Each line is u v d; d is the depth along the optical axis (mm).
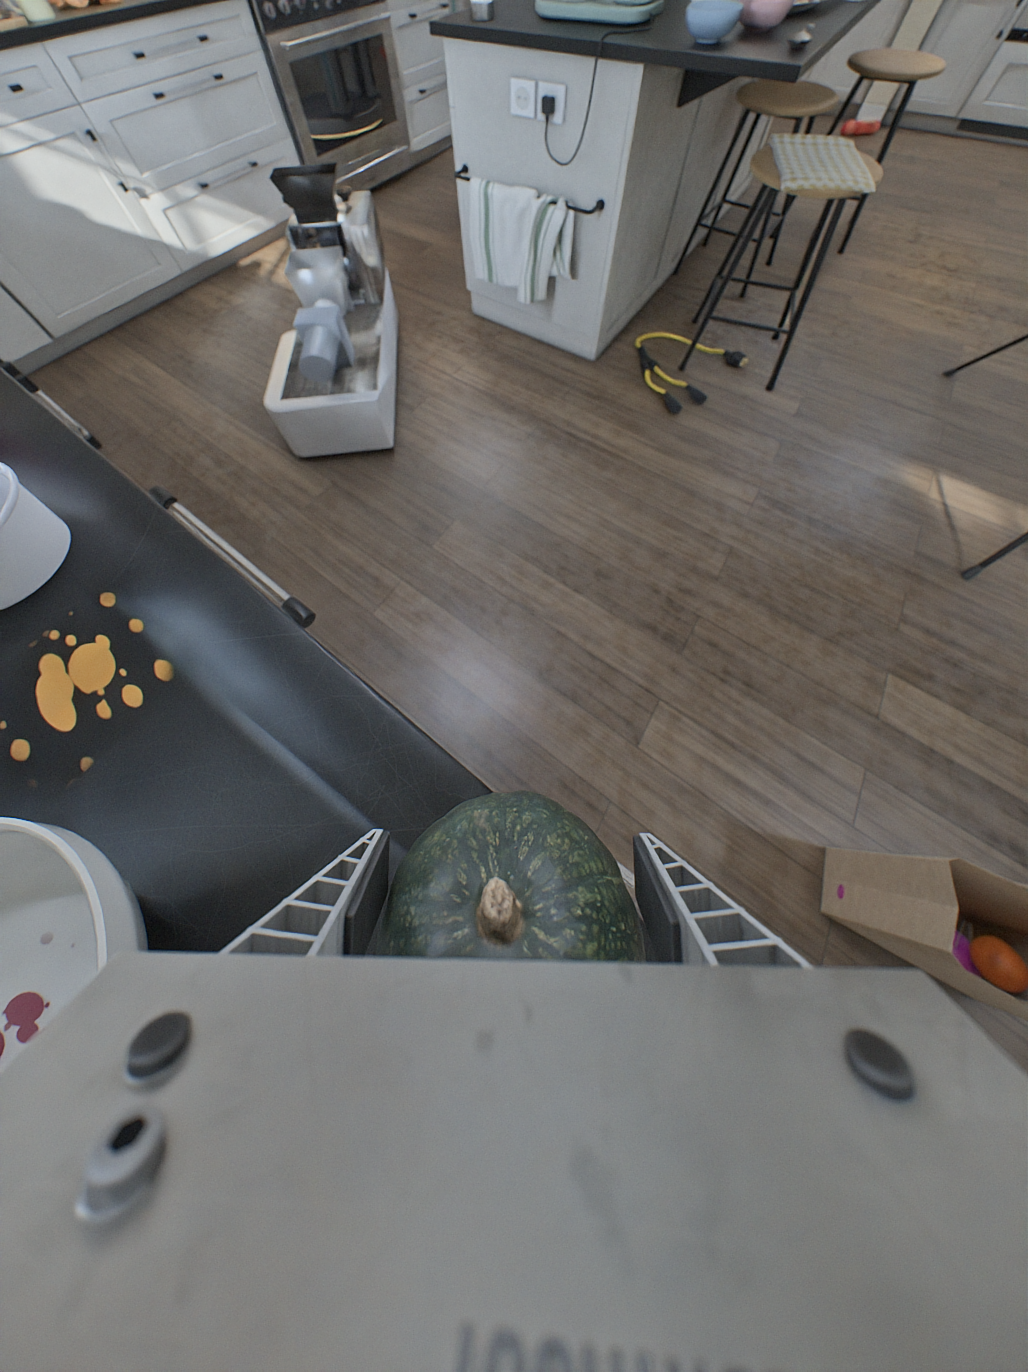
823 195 1209
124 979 62
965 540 1317
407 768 245
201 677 277
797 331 1886
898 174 2681
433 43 2640
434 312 2055
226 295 2196
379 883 123
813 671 1128
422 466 1546
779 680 1119
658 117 1322
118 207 1845
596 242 1481
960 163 2735
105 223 1835
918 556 1293
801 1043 54
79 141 1674
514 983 61
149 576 317
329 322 1332
